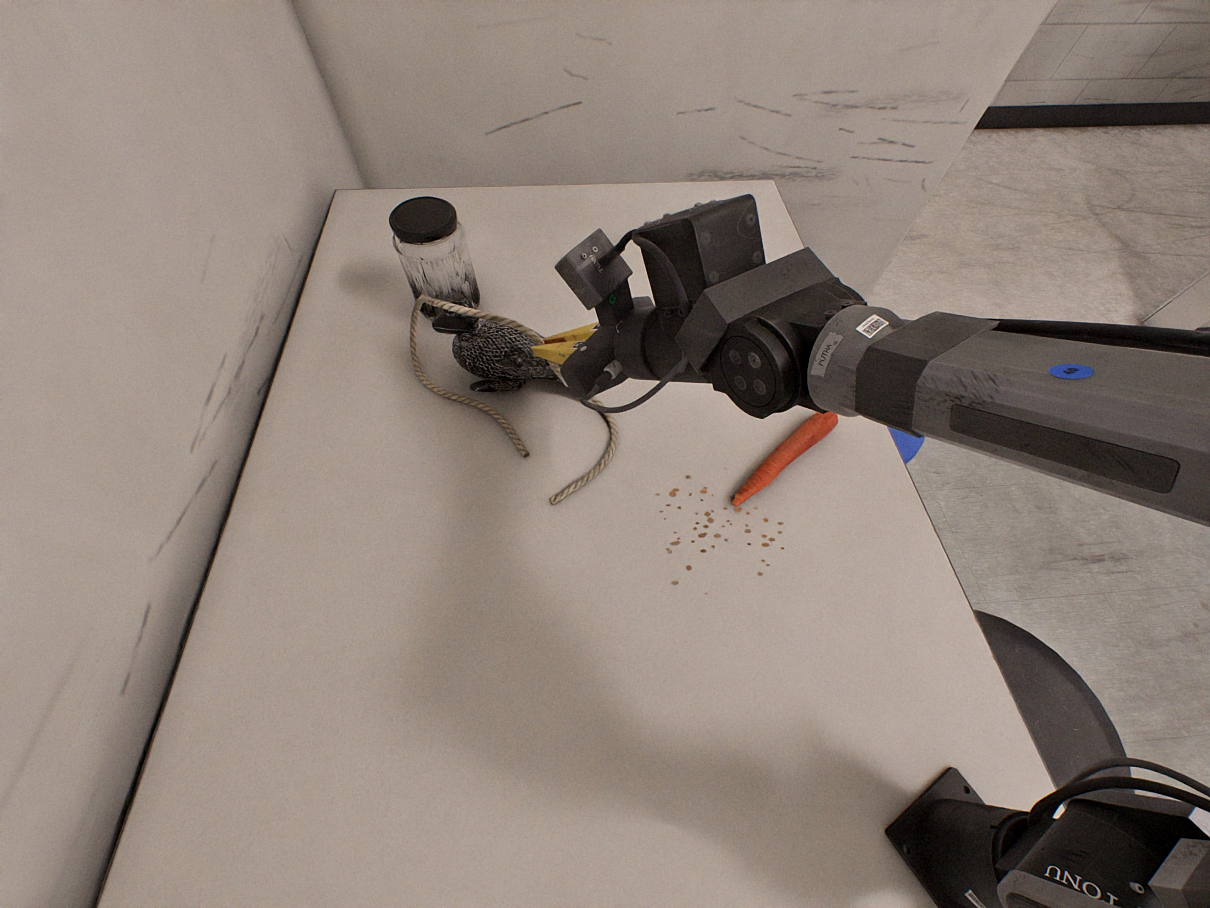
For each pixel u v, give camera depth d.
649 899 0.353
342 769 0.388
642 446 0.551
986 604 1.205
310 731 0.401
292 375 0.589
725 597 0.466
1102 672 1.132
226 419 0.532
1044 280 1.838
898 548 0.496
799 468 0.541
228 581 0.461
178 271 0.477
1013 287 1.813
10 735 0.317
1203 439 0.135
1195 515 0.142
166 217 0.467
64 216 0.371
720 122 0.920
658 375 0.369
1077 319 1.734
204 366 0.504
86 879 0.359
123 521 0.404
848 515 0.514
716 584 0.472
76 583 0.363
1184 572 1.262
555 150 0.937
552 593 0.463
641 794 0.385
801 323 0.247
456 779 0.387
